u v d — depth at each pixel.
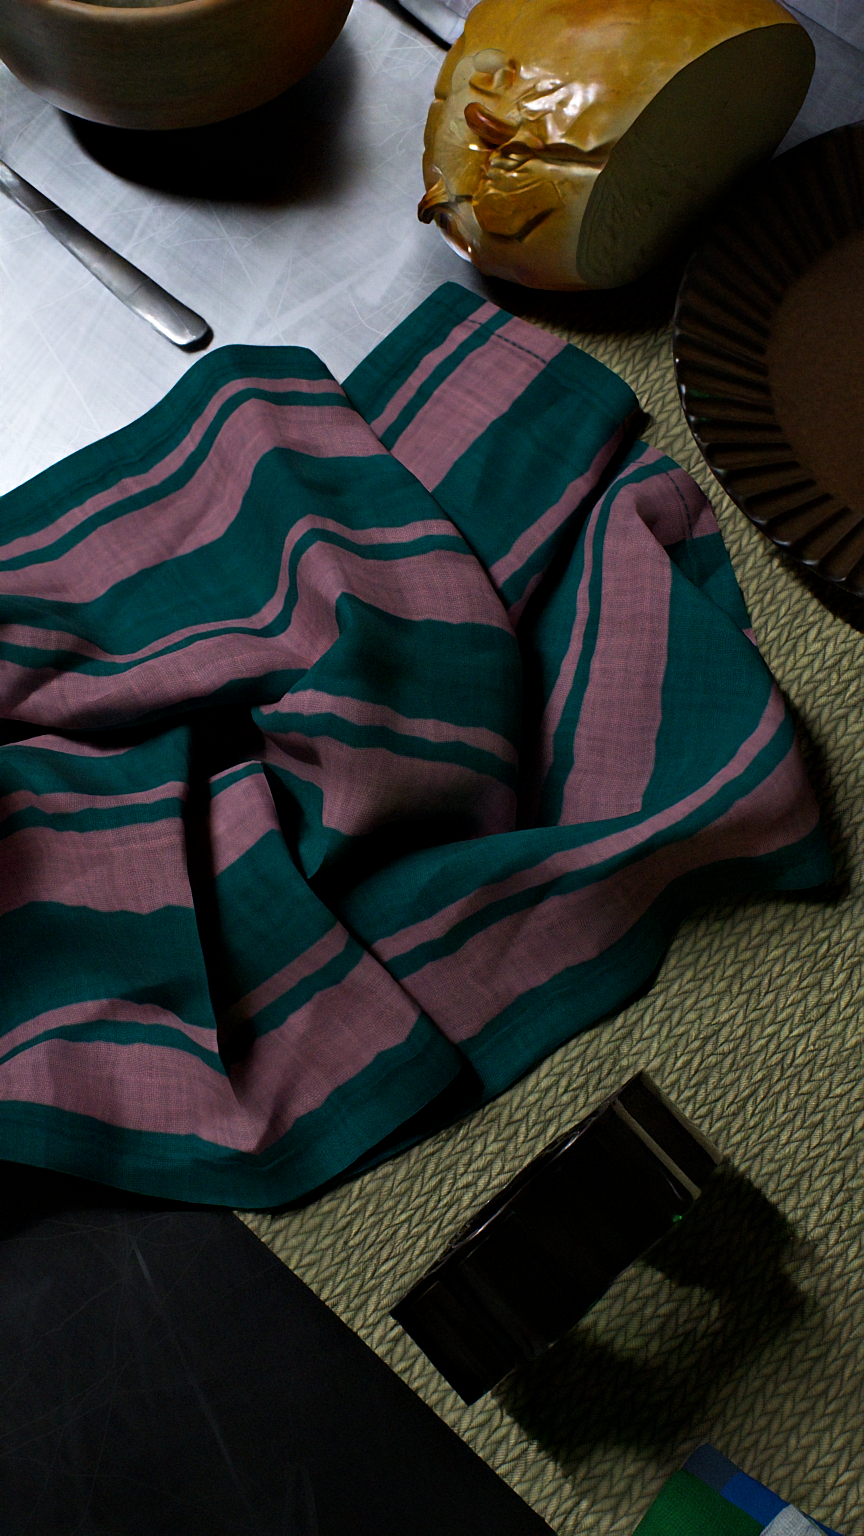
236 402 0.461
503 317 0.484
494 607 0.427
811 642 0.447
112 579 0.456
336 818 0.392
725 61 0.438
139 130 0.491
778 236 0.473
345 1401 0.390
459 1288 0.336
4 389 0.490
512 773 0.415
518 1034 0.410
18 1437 0.390
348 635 0.398
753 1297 0.390
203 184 0.514
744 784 0.397
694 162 0.459
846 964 0.417
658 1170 0.338
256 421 0.453
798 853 0.408
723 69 0.439
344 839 0.392
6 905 0.419
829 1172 0.399
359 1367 0.392
